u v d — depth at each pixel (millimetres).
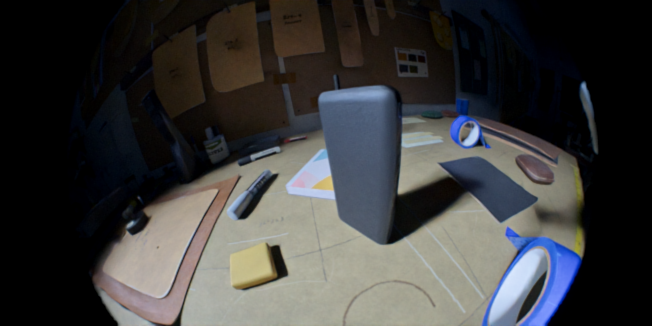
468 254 95
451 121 531
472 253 94
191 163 358
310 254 139
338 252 137
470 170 207
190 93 389
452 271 89
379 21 461
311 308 88
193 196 261
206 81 428
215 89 418
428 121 551
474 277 73
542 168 106
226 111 510
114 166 342
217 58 367
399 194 200
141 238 129
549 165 128
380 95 72
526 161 143
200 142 528
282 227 177
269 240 159
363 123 89
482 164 213
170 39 238
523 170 150
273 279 114
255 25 349
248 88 496
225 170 385
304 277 116
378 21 461
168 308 52
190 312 62
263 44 430
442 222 140
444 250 110
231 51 373
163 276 83
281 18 360
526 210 95
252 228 178
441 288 80
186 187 324
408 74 599
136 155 413
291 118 599
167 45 249
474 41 532
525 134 292
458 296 67
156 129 419
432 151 301
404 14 448
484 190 156
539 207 83
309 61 505
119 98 233
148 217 190
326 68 531
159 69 282
